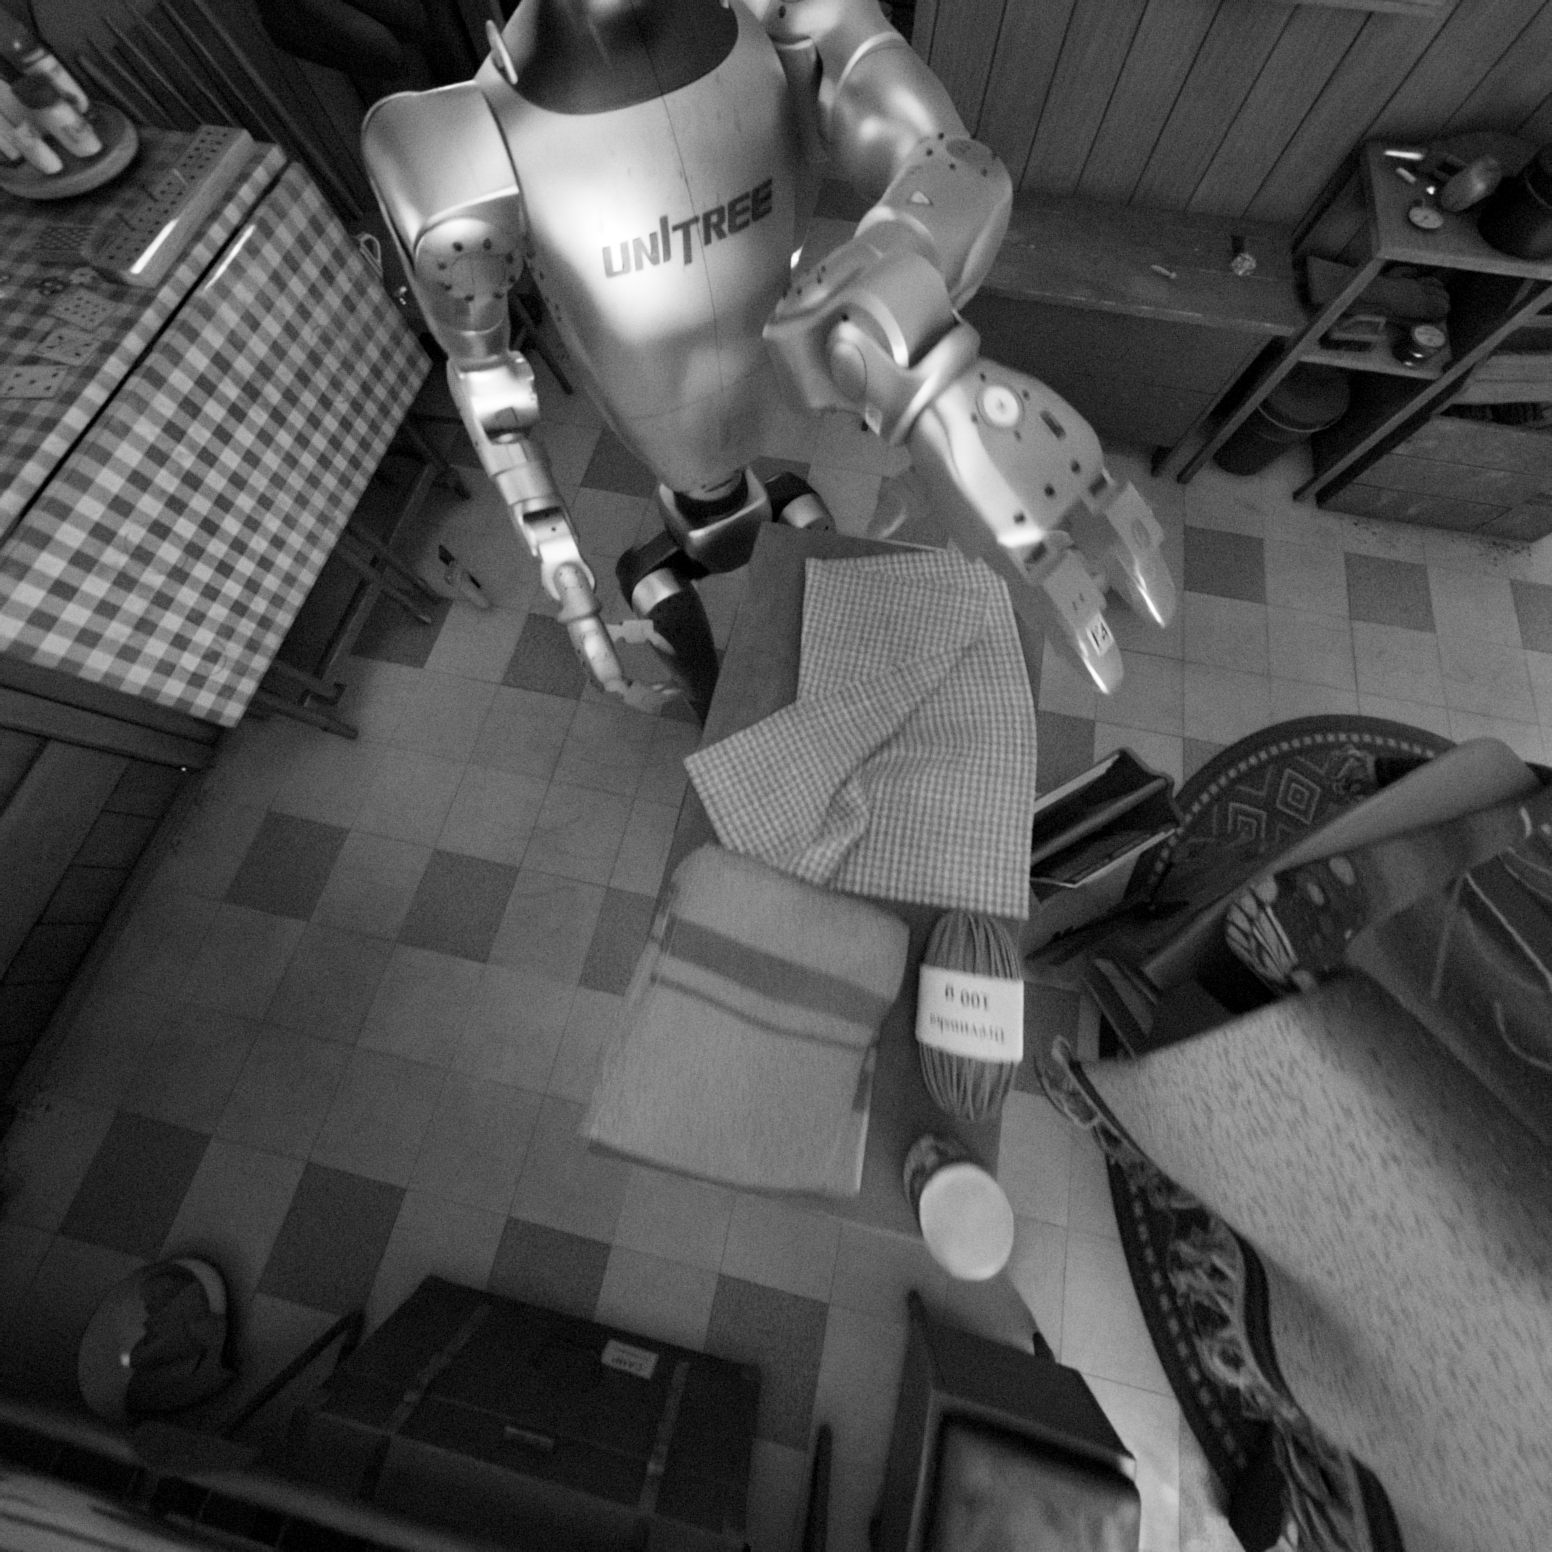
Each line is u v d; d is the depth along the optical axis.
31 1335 1.046
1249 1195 0.392
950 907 0.494
